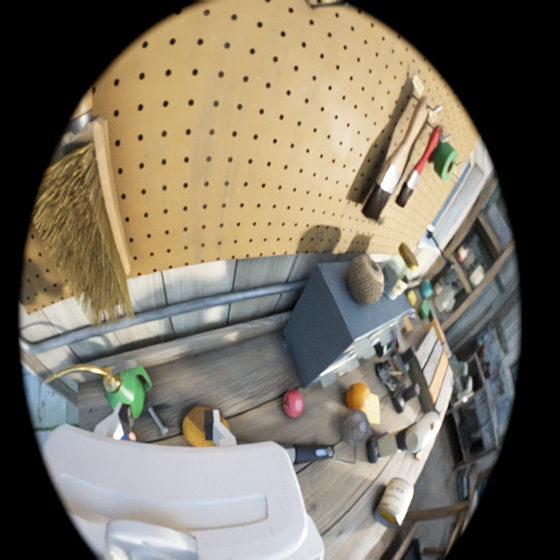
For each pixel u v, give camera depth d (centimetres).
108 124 8.5
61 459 5.0
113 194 12.0
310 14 7.3
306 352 44.5
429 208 41.4
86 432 8.0
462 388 68.9
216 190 20.0
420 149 23.5
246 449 12.5
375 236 41.5
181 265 25.4
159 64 7.5
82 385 28.2
